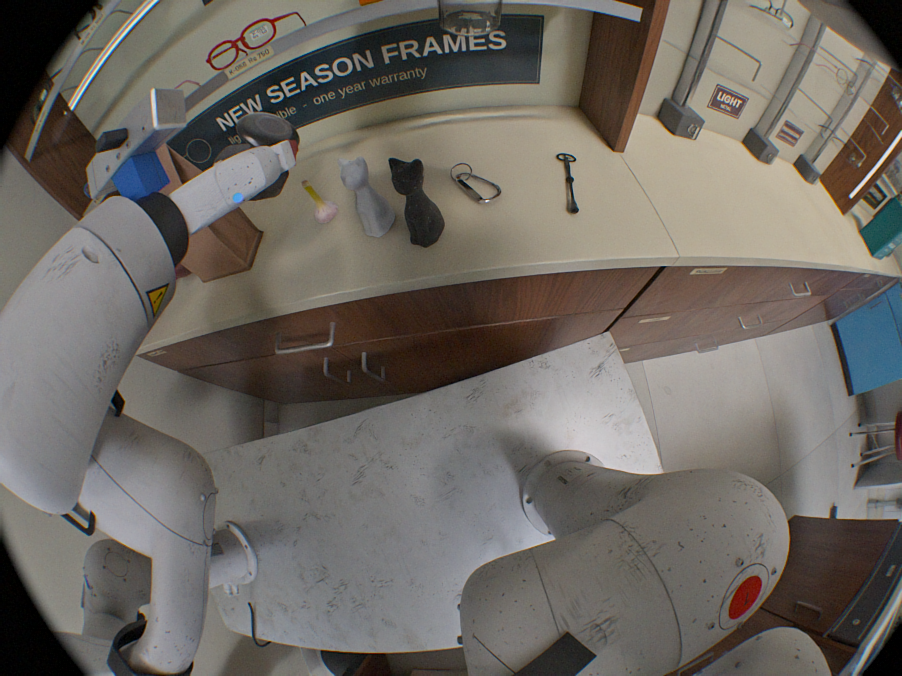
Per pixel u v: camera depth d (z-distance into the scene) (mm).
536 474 349
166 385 534
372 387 852
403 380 805
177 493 75
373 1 158
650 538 86
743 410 947
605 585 75
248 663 359
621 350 782
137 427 79
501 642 66
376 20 248
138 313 69
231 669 280
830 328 1004
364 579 315
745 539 63
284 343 459
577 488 214
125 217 55
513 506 346
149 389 466
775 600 299
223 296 341
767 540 58
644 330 629
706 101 360
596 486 189
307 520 347
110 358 53
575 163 376
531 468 361
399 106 426
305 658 610
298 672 525
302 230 365
